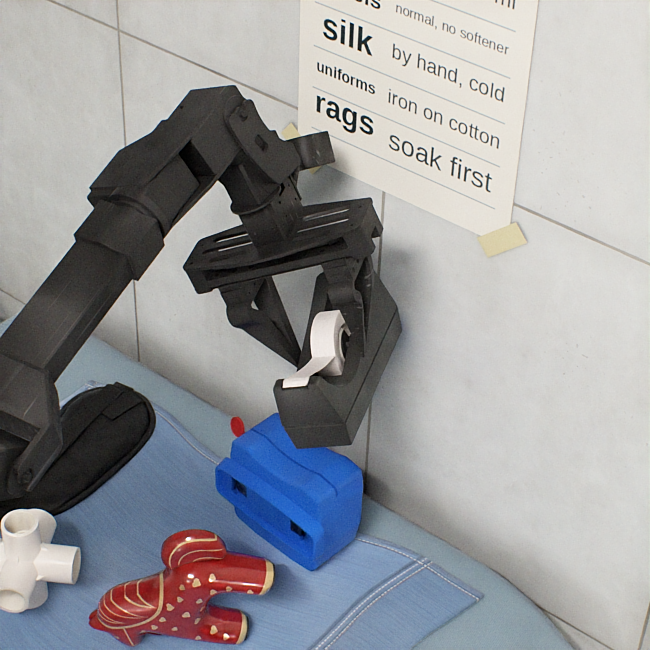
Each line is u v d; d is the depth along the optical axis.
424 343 1.253
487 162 1.108
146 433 1.417
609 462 1.180
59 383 1.482
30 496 1.336
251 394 1.450
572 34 1.005
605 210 1.061
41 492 1.341
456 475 1.310
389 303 1.172
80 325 0.926
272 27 1.187
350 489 1.256
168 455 1.401
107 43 1.331
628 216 1.050
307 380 1.060
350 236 1.044
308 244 1.047
